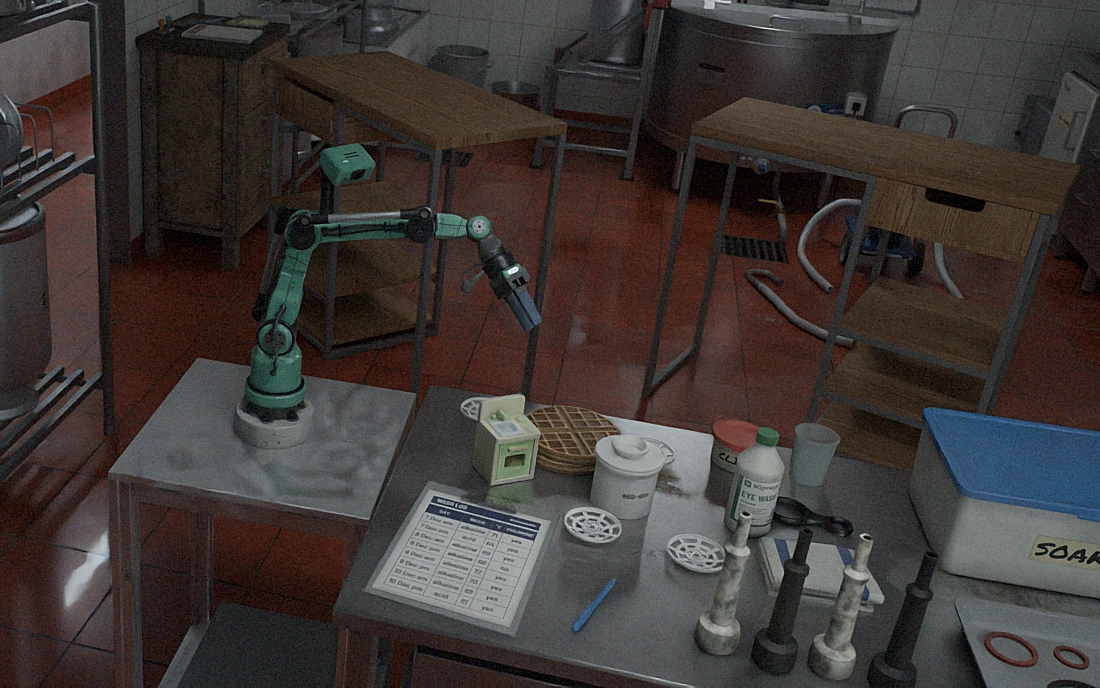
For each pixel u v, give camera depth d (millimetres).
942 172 3321
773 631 1534
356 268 4289
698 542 1789
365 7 6041
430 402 2163
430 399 2174
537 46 7117
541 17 7043
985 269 5388
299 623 2484
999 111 6585
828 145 3512
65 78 7033
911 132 3716
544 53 7123
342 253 4416
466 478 1933
